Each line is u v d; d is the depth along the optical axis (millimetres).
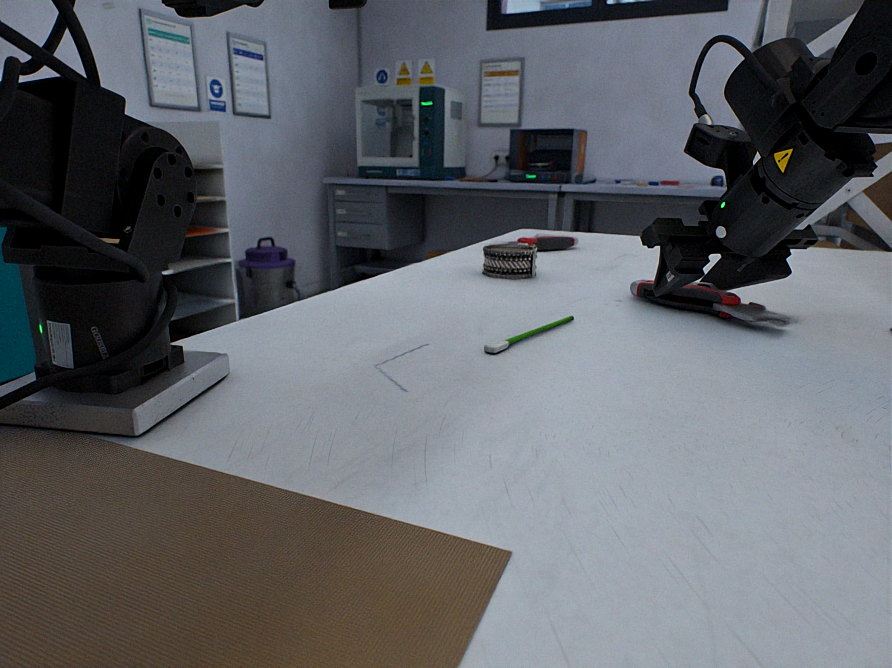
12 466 259
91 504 231
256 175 3837
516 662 162
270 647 165
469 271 734
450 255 855
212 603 181
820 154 392
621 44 3884
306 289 4468
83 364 296
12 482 246
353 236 4313
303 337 453
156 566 197
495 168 4404
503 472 261
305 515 226
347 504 235
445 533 216
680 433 301
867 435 302
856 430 307
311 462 267
